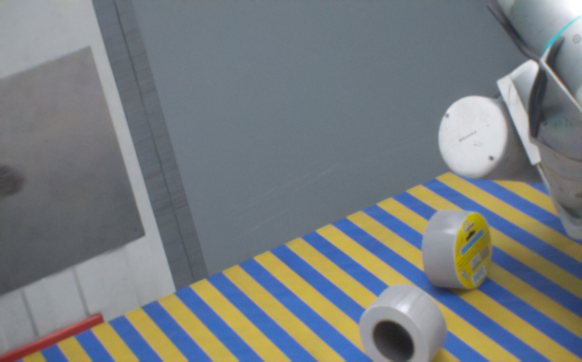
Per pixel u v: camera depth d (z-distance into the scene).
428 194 2.568
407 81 3.143
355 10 3.061
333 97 3.089
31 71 2.661
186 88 2.967
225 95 3.001
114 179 2.766
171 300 2.460
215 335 2.318
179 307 2.431
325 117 3.093
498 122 1.985
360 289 2.331
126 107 2.745
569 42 1.575
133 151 2.776
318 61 3.058
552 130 1.693
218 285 2.465
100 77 2.720
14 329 2.772
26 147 2.690
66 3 2.665
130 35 2.712
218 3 2.950
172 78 2.951
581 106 1.581
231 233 3.077
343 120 3.110
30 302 2.765
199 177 3.022
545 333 2.084
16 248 2.728
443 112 3.192
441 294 2.253
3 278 2.732
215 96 2.993
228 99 3.005
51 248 2.752
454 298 2.233
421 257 2.373
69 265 2.773
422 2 3.112
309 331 2.255
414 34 3.123
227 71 2.990
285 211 3.110
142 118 2.761
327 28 3.048
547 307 2.143
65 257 2.766
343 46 3.070
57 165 2.719
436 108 3.183
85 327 2.811
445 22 3.143
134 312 2.456
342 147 3.123
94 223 2.771
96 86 2.711
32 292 2.762
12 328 2.770
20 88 2.661
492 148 1.986
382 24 3.091
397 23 3.103
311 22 3.032
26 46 2.657
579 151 1.705
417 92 3.157
